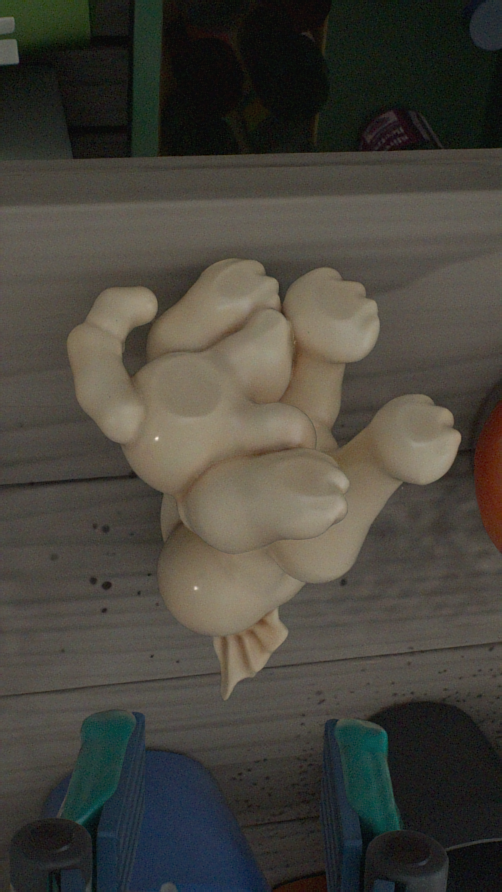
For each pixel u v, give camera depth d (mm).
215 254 430
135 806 268
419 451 386
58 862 231
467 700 610
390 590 551
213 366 396
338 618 555
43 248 416
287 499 372
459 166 449
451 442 390
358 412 485
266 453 386
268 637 480
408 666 585
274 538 380
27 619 517
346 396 479
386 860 235
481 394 492
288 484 374
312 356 418
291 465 377
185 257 428
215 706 575
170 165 504
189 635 542
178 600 459
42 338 437
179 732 581
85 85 1190
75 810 248
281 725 593
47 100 1107
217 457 387
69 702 554
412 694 599
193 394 388
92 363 395
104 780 256
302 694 582
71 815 246
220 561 453
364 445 399
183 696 567
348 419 487
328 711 594
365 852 249
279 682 574
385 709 602
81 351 399
